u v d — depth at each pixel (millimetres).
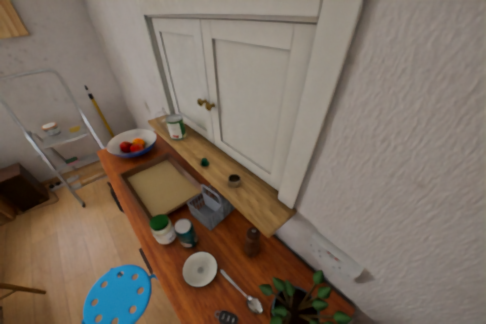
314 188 485
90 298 843
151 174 1041
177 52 731
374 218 388
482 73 192
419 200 305
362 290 524
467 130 223
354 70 292
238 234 771
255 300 585
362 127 324
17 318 1081
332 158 401
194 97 802
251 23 407
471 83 203
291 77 398
